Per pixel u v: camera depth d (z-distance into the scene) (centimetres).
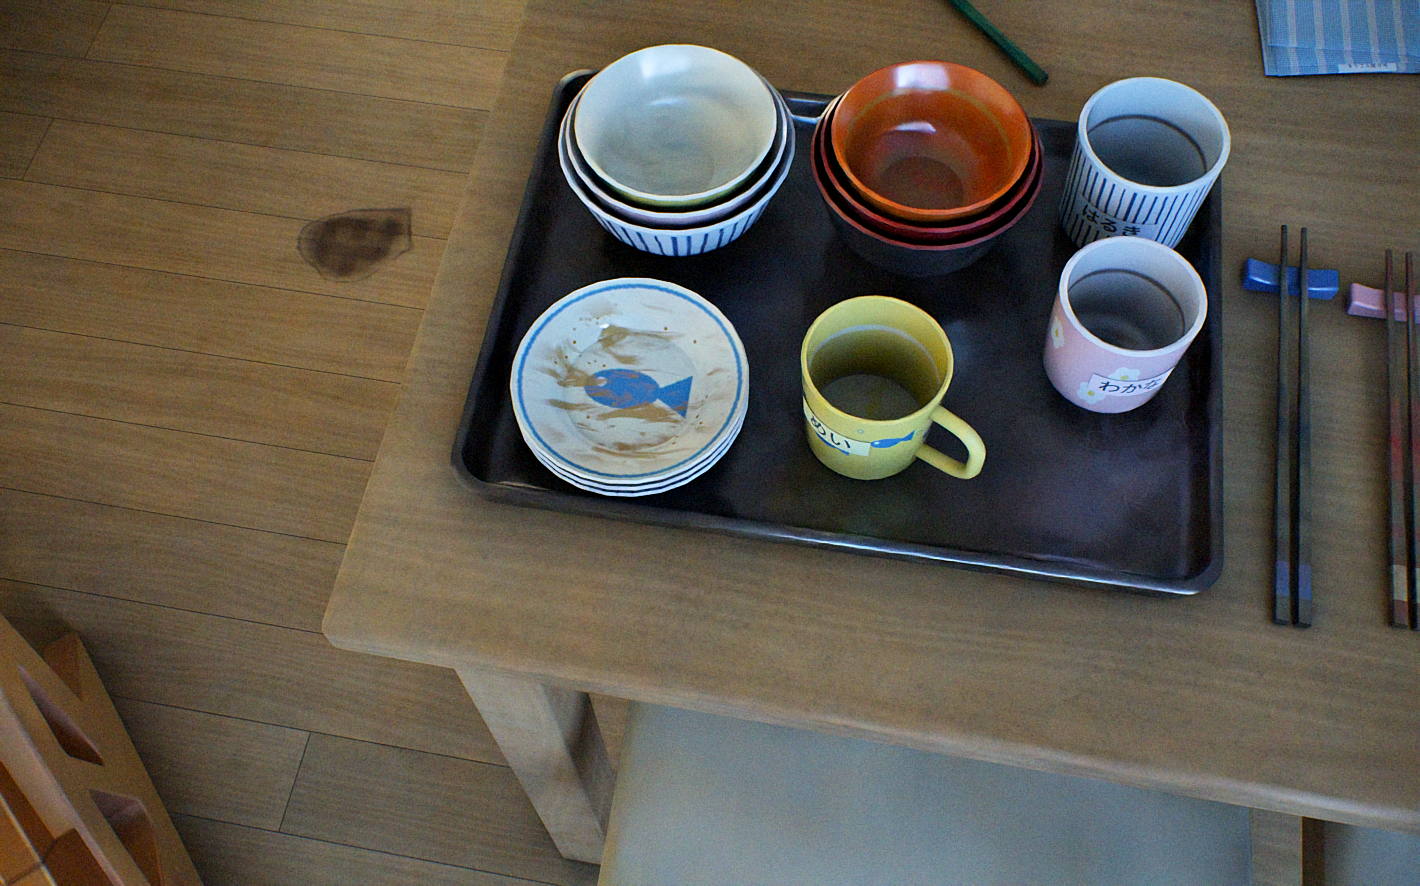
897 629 71.0
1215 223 79.1
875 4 91.0
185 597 153.7
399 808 142.3
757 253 81.3
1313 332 78.6
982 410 76.0
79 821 113.1
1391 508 72.4
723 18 90.8
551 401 73.6
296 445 162.3
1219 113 73.7
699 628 71.2
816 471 74.5
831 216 75.6
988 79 75.1
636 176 78.8
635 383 74.8
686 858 94.2
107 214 178.7
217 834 141.5
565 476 72.3
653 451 72.1
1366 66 86.9
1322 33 87.9
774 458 75.0
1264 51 88.0
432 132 183.7
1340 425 75.8
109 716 143.1
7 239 177.3
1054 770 69.4
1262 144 84.9
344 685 148.6
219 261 174.8
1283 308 77.8
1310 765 67.2
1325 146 84.7
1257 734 68.0
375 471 76.0
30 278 174.3
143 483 160.5
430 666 149.3
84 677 142.8
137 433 163.6
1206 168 75.4
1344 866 93.4
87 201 179.8
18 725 113.2
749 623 71.3
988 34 88.8
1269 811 140.0
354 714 147.0
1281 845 138.4
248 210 178.5
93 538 157.4
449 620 71.8
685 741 97.9
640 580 72.6
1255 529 73.0
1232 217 82.4
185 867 136.1
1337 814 67.2
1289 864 137.5
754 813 95.5
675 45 77.8
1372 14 88.5
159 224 177.8
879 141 78.2
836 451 71.7
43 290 173.4
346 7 194.6
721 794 96.2
